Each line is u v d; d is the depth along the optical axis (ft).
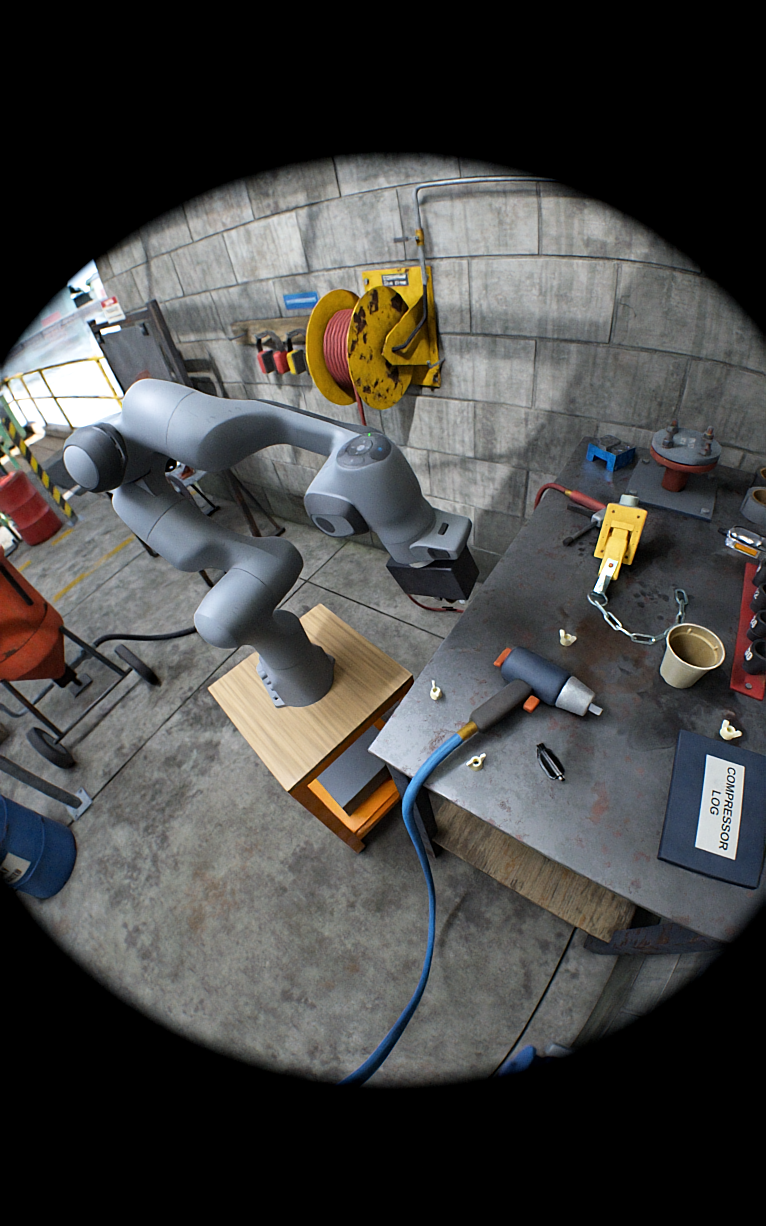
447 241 3.623
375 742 2.282
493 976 3.590
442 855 4.420
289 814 4.960
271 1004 3.635
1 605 4.457
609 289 3.198
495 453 5.133
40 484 13.927
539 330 3.807
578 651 2.466
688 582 2.677
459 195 3.218
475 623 2.727
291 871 4.516
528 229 3.175
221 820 5.012
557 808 1.912
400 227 3.732
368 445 1.621
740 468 3.593
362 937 3.987
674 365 3.338
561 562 2.977
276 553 2.502
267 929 4.134
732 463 3.600
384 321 3.916
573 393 4.072
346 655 3.471
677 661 2.044
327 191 3.739
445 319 4.244
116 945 4.090
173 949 4.055
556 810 1.907
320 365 4.143
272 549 2.501
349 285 4.521
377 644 6.502
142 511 2.174
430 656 6.199
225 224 4.627
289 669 2.903
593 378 3.851
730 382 3.137
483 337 4.176
